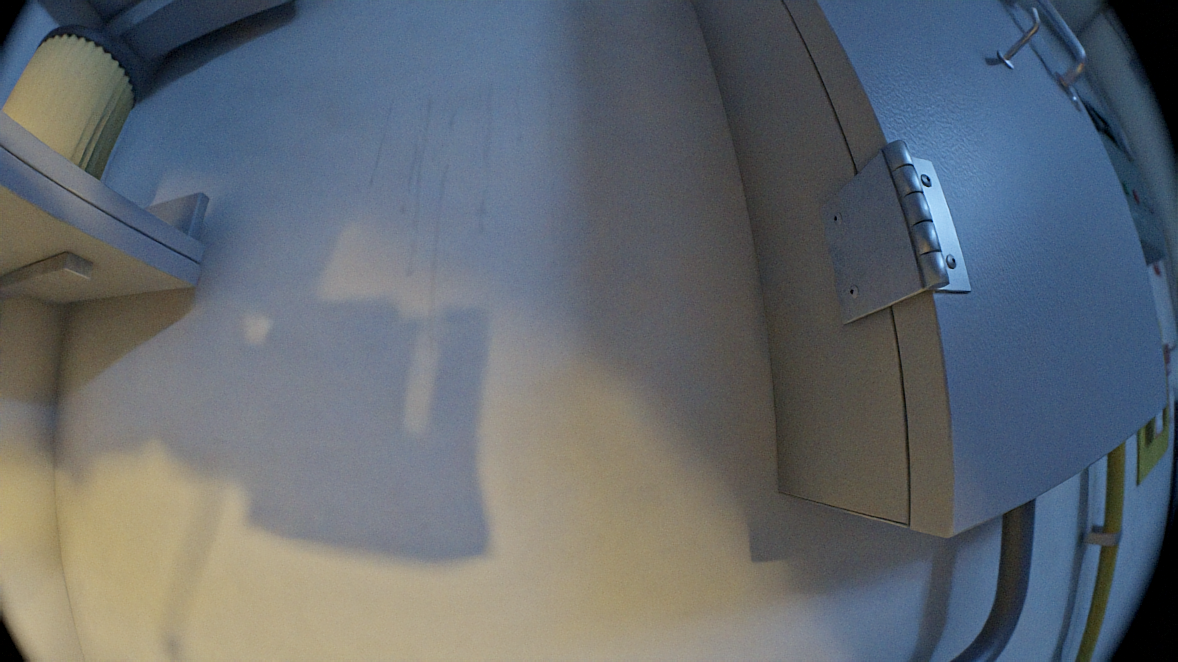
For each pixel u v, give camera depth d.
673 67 0.308
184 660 0.190
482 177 0.280
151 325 0.253
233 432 0.237
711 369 0.251
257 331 0.253
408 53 0.311
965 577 0.212
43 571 0.162
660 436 0.242
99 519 0.211
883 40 0.149
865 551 0.222
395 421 0.242
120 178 0.291
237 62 0.321
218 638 0.199
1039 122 0.149
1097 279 0.123
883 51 0.147
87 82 0.128
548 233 0.270
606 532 0.229
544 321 0.257
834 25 0.149
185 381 0.244
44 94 0.099
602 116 0.293
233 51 0.327
